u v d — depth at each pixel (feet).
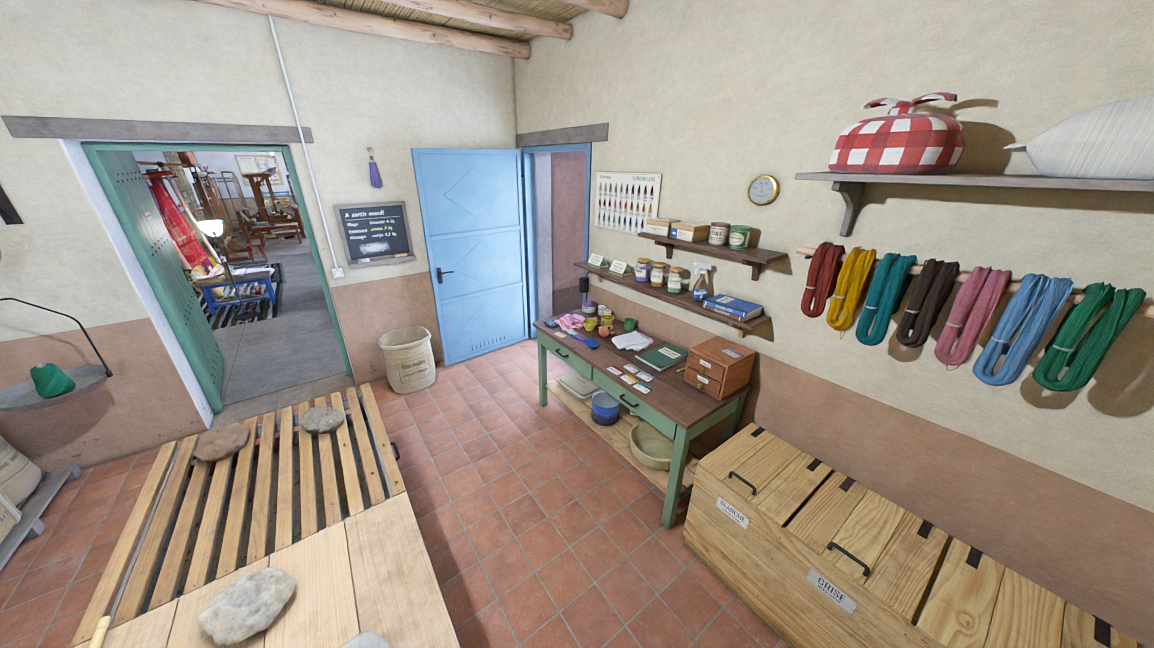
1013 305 3.425
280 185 38.194
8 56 5.961
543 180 12.122
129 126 6.903
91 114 6.624
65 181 6.706
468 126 10.462
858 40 4.386
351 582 3.455
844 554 4.252
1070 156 2.825
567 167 12.836
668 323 7.977
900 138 3.587
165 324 8.536
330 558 3.664
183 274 10.979
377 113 9.108
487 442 8.838
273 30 7.554
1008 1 3.458
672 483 6.309
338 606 3.268
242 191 36.648
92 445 8.105
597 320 9.206
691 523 6.052
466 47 9.016
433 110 9.807
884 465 5.203
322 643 3.018
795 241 5.481
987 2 3.558
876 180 3.767
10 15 5.853
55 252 6.911
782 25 4.983
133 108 6.878
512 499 7.348
